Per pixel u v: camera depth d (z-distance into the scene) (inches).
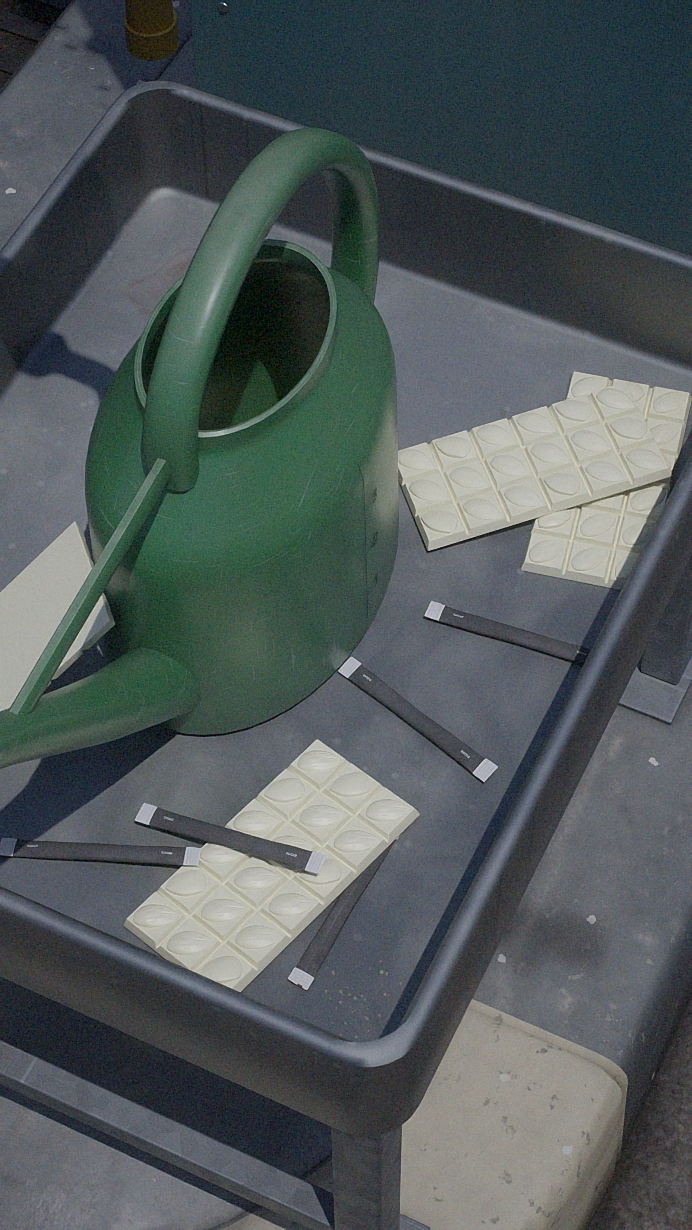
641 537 55.54
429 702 53.43
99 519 48.75
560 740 48.74
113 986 47.20
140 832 51.60
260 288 53.18
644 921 63.46
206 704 51.76
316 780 51.91
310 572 49.81
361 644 54.33
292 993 49.42
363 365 49.72
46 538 56.10
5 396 58.50
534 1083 60.91
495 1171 59.59
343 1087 45.87
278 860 50.24
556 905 63.75
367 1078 45.30
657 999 62.70
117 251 61.27
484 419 58.04
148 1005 47.14
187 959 49.41
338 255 54.07
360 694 53.57
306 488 48.38
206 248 45.85
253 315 53.87
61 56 82.50
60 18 83.84
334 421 48.72
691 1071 67.35
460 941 46.19
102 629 49.66
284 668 51.76
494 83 66.28
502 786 52.19
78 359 59.21
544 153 67.51
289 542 48.54
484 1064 61.22
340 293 50.13
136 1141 56.64
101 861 51.21
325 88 69.49
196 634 49.62
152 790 52.19
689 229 67.25
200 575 48.11
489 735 52.93
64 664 50.07
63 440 57.76
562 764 49.11
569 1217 61.61
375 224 53.12
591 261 57.46
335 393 48.74
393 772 52.41
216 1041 46.99
